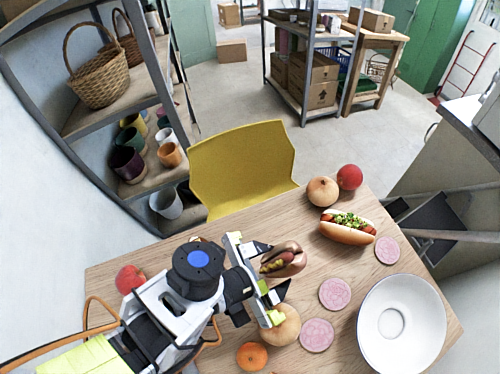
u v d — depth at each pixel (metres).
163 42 0.905
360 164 1.612
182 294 0.168
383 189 1.471
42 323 0.200
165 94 0.538
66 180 0.451
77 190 0.499
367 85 1.936
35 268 0.246
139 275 0.384
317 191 0.498
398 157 1.679
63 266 0.338
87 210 0.527
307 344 0.340
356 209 0.538
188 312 0.176
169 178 0.829
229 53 2.670
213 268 0.191
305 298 0.405
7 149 0.228
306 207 0.539
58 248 0.343
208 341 0.187
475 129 0.532
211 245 0.219
